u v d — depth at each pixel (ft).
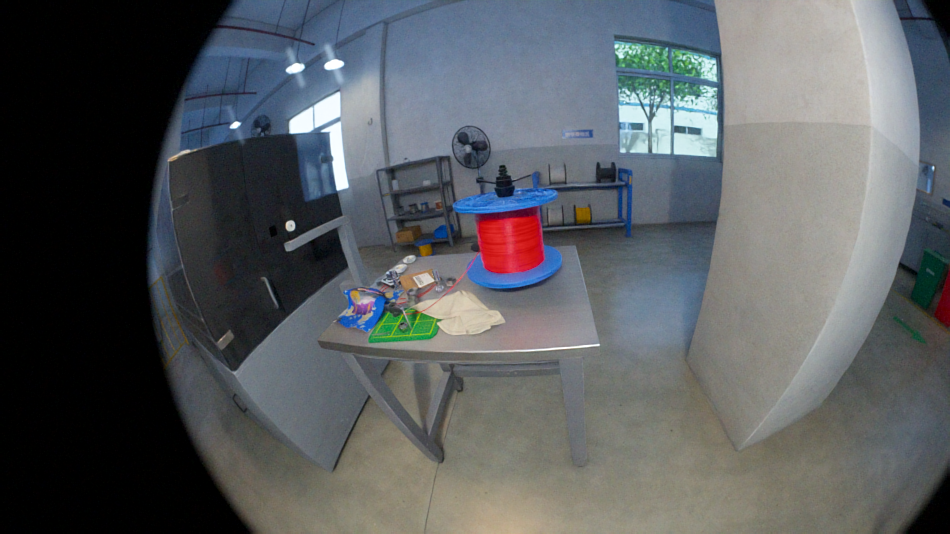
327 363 2.292
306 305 2.115
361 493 1.490
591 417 3.208
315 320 2.244
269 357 1.283
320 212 2.894
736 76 2.080
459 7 7.025
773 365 2.007
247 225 2.513
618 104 10.246
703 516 1.612
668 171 11.229
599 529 1.676
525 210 1.734
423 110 8.914
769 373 2.049
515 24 7.848
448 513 1.684
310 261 3.185
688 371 3.859
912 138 0.789
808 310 1.619
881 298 1.561
